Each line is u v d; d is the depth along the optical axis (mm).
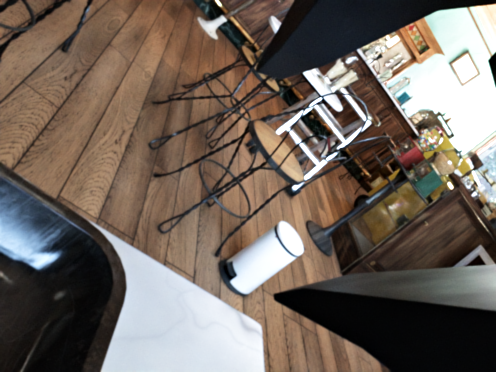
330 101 2120
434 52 8687
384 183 4801
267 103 4266
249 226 2236
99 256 232
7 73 1414
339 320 89
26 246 216
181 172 1982
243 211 2286
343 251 3168
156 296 289
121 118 1832
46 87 1538
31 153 1290
